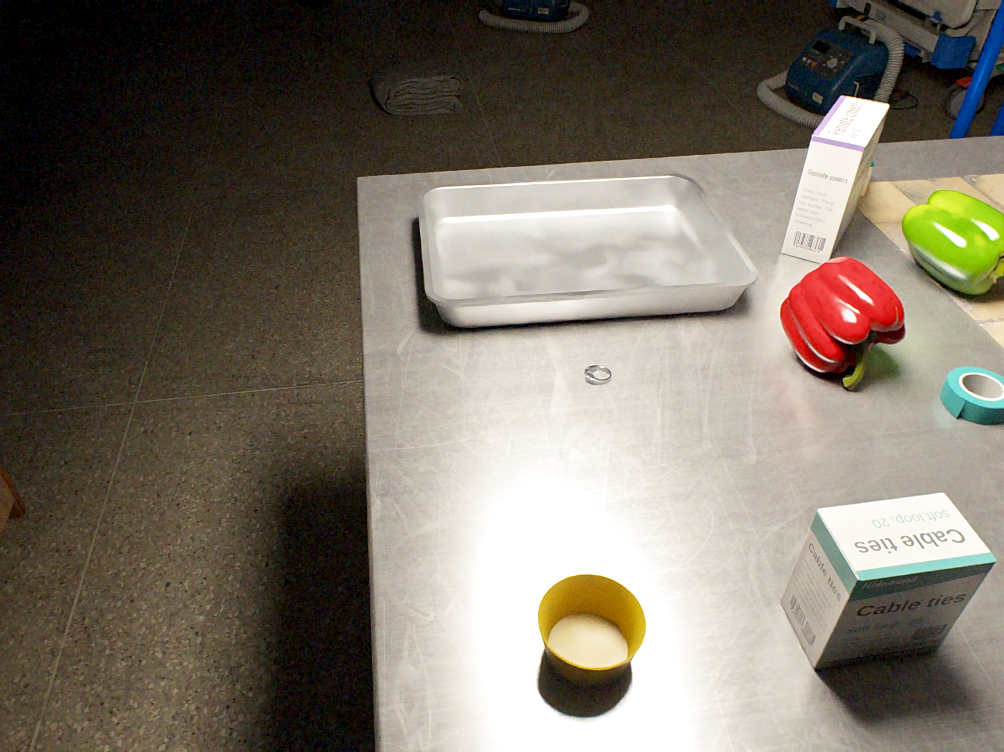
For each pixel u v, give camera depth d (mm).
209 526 1663
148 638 1460
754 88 3654
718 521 555
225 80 3699
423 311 749
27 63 3865
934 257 750
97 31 4262
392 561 527
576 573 520
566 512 560
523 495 572
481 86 3656
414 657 473
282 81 3693
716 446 612
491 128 3282
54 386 2007
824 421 634
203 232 2609
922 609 440
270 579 1561
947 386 645
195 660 1427
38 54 3969
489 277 789
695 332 725
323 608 1511
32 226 2634
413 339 715
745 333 725
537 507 564
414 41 4158
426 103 3348
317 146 3136
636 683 461
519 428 626
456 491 575
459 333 722
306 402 1965
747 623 492
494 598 505
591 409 644
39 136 3197
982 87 1769
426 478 585
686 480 584
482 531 547
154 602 1520
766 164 1000
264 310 2268
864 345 652
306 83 3674
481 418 635
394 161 3034
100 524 1665
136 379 2030
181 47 4064
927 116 3406
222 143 3153
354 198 2799
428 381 670
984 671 468
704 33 4289
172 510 1696
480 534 545
